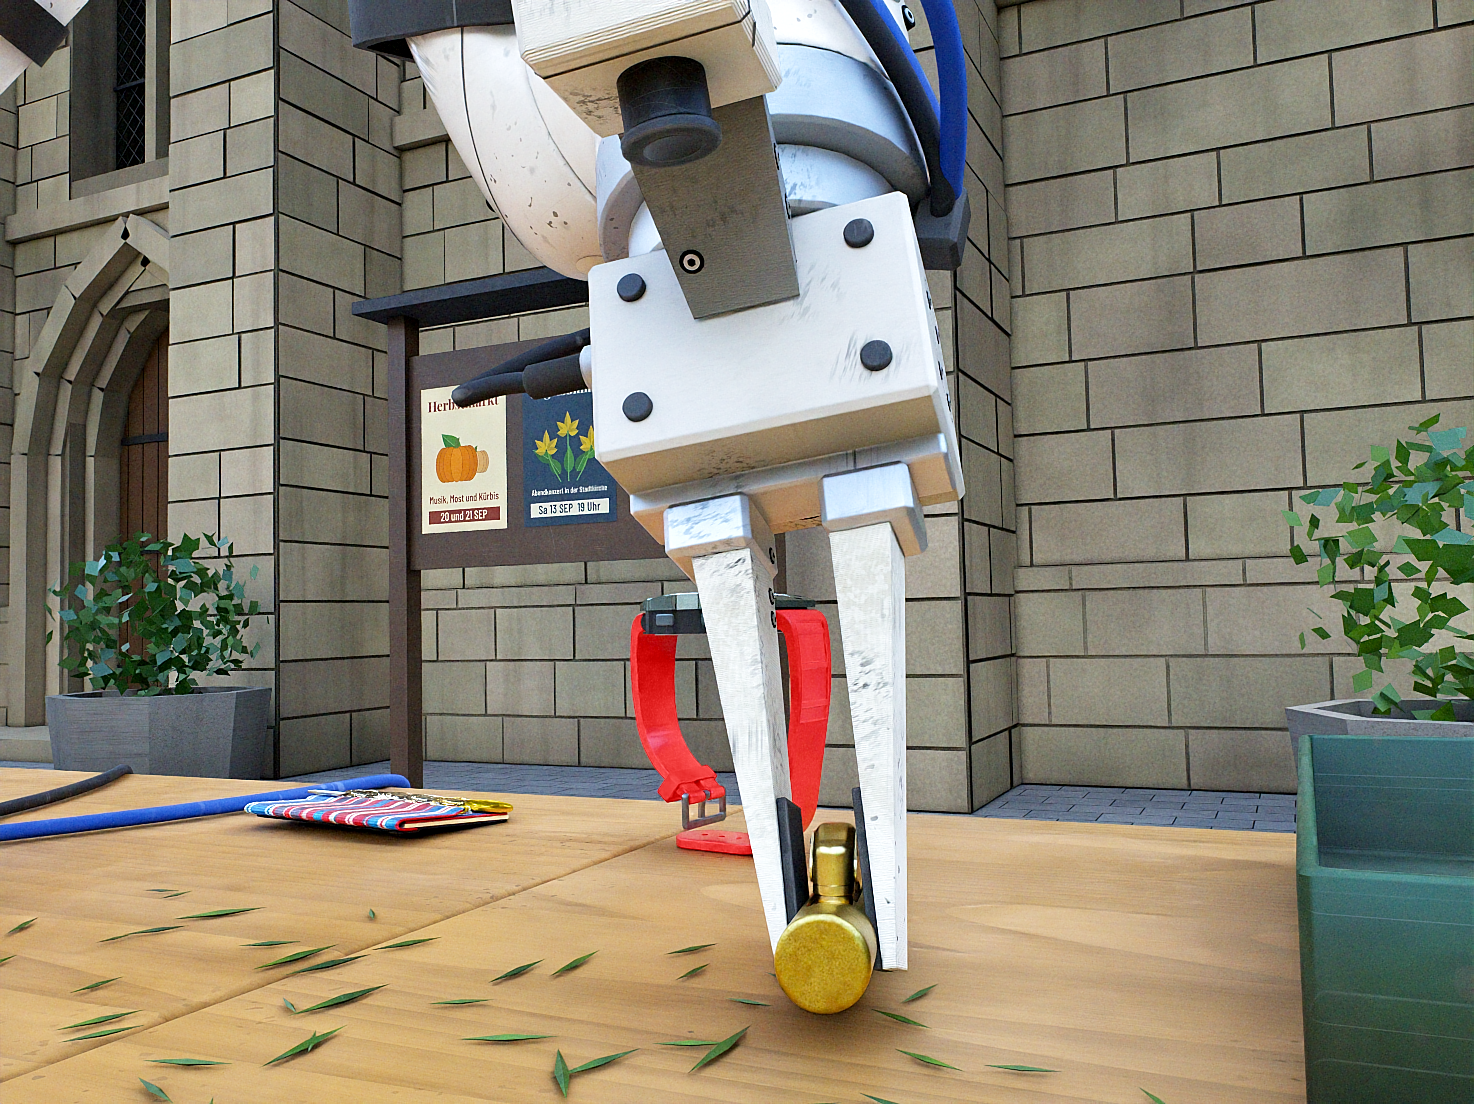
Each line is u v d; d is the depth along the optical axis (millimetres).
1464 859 313
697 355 239
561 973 241
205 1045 204
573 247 317
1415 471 3919
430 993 230
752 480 245
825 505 236
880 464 237
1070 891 301
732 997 223
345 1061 195
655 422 236
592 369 246
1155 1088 176
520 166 303
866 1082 181
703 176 223
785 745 240
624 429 237
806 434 234
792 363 232
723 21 184
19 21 379
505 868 346
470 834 403
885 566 231
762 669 232
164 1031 211
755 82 207
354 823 396
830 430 233
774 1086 180
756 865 219
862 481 235
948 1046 195
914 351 225
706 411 234
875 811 217
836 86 248
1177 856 341
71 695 6283
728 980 234
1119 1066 185
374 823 390
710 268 234
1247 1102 171
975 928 268
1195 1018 206
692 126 192
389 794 454
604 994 227
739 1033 201
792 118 243
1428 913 156
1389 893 158
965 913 282
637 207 264
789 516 257
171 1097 181
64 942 274
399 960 253
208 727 6043
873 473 235
